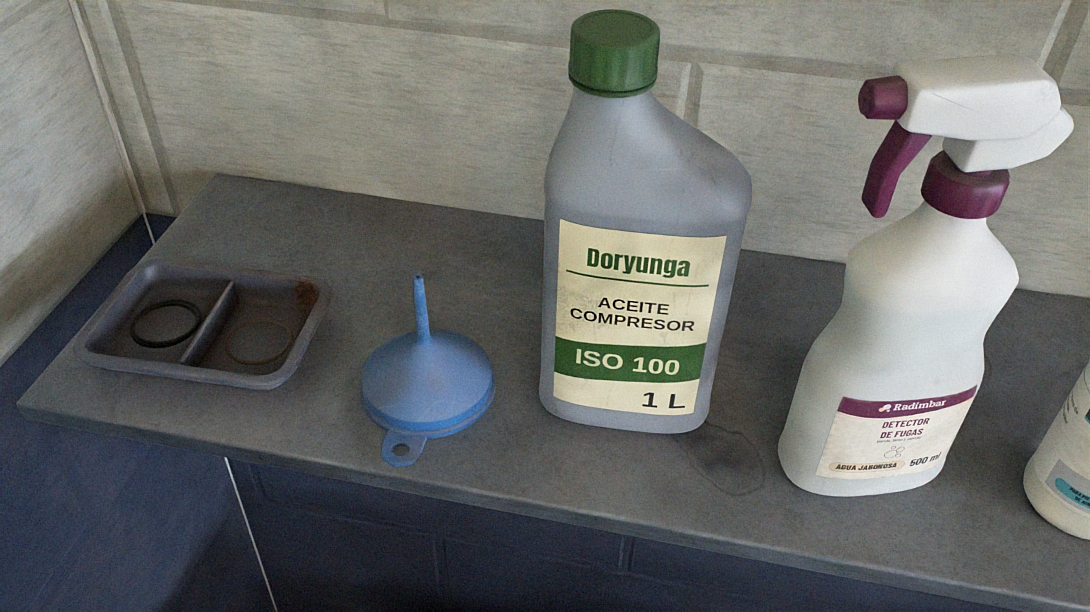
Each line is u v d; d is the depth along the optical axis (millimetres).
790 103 605
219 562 1048
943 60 375
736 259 470
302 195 728
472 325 620
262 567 1168
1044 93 366
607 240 457
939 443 495
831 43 573
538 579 1048
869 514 512
